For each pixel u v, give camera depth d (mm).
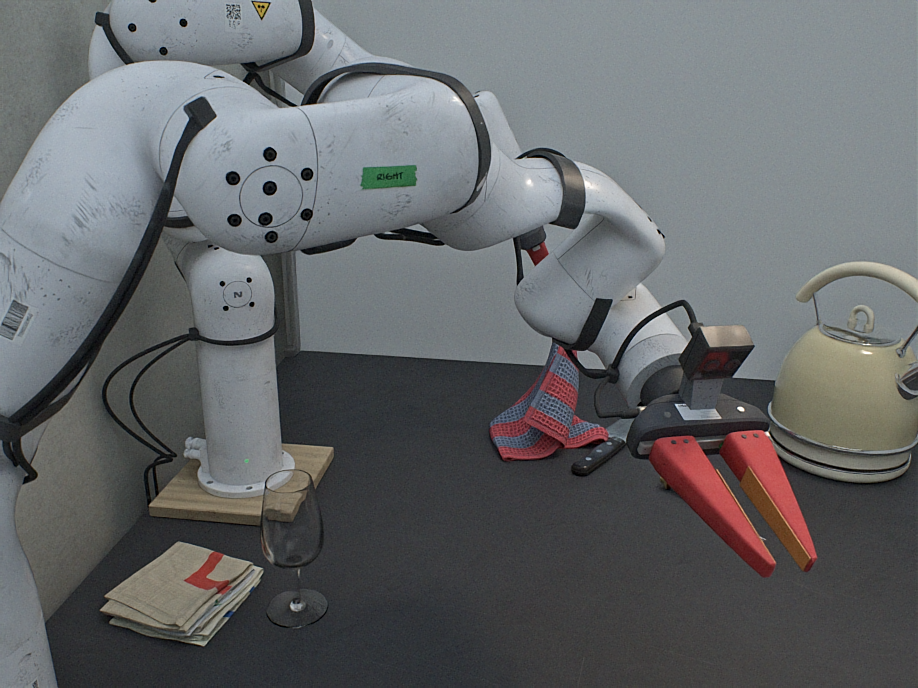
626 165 1371
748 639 841
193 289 963
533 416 1169
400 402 1360
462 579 926
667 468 637
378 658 808
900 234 1353
